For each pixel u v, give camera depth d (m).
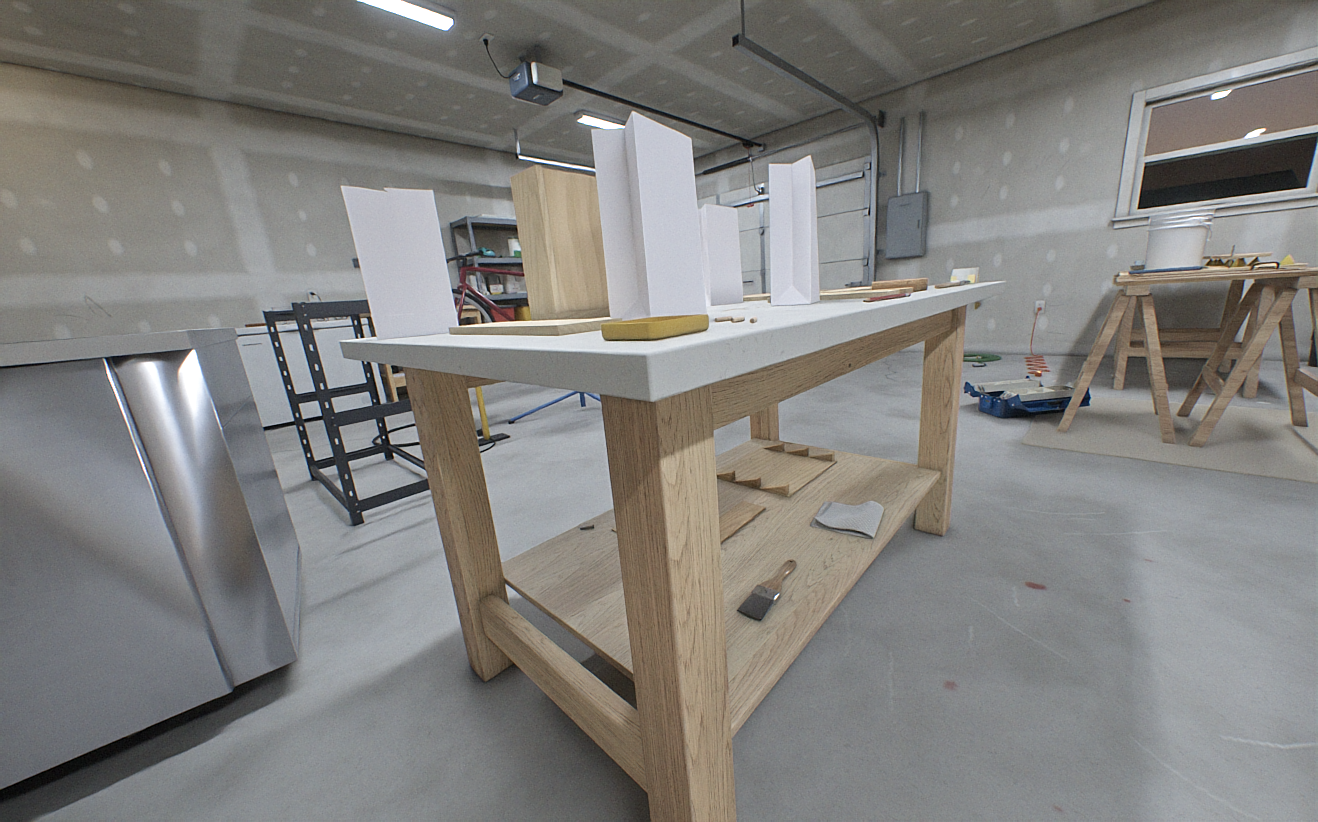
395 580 1.497
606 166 0.602
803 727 0.889
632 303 0.642
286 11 2.789
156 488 0.864
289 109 4.056
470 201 5.362
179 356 0.872
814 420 2.877
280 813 0.809
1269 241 3.341
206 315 3.888
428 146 4.977
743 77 4.142
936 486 1.471
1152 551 1.335
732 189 6.214
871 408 3.041
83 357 0.782
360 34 3.072
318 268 4.403
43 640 0.802
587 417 3.405
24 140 3.156
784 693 0.967
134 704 0.884
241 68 3.359
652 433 0.452
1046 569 1.293
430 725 0.959
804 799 0.765
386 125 4.557
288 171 4.168
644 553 0.508
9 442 0.749
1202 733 0.819
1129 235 3.809
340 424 1.846
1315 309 1.735
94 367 0.792
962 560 1.364
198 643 0.928
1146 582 1.210
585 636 0.857
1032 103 4.021
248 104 3.906
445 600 1.372
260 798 0.838
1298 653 0.964
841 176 5.124
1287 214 3.262
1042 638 1.056
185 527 0.911
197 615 0.921
